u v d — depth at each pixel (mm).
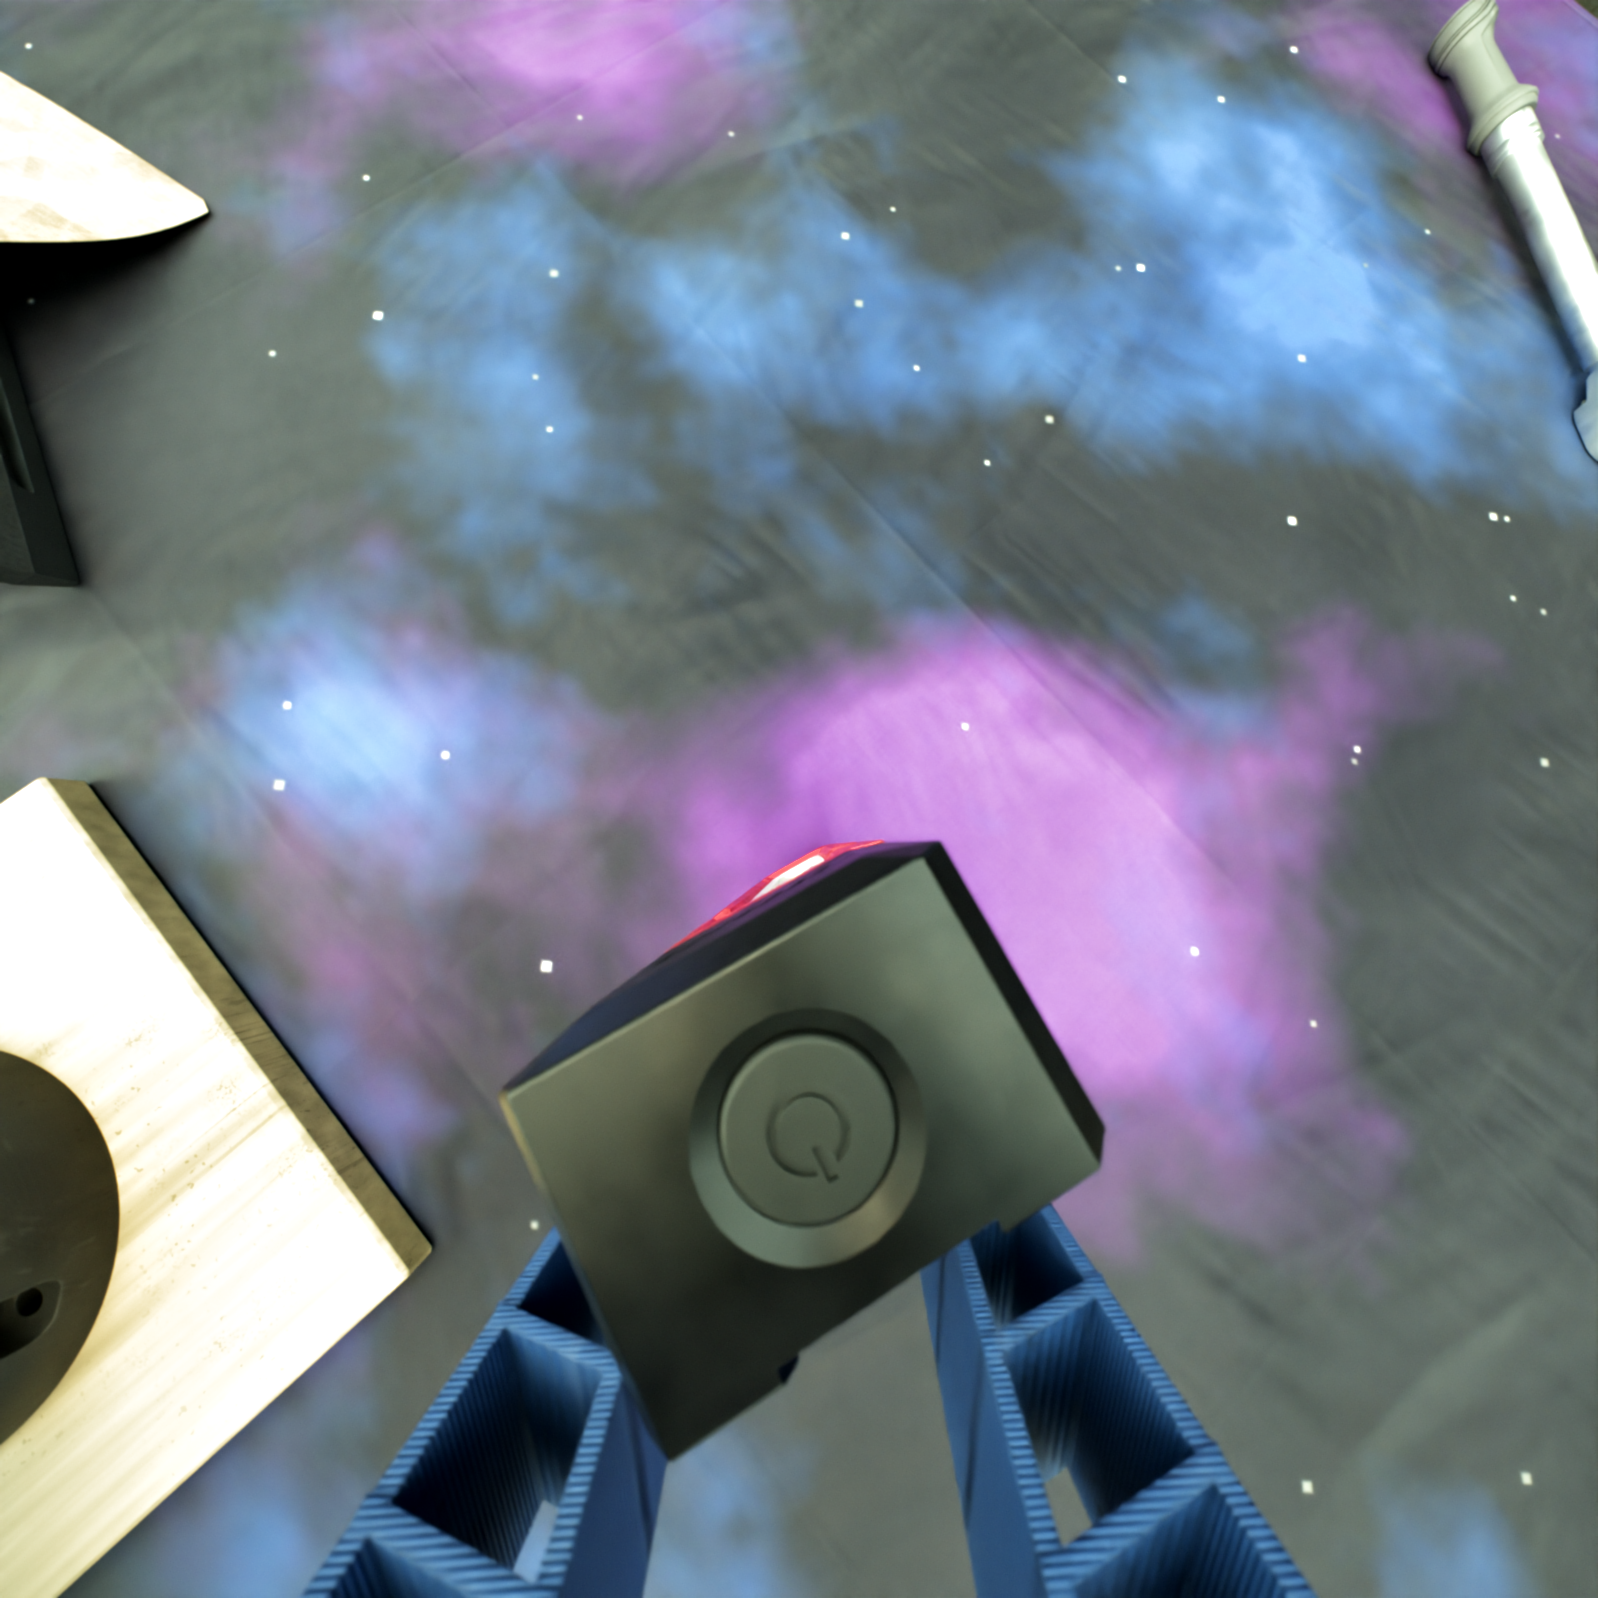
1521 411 266
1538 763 237
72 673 210
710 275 253
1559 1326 201
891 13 284
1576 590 251
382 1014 197
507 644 221
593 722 217
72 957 182
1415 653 242
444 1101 193
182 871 201
